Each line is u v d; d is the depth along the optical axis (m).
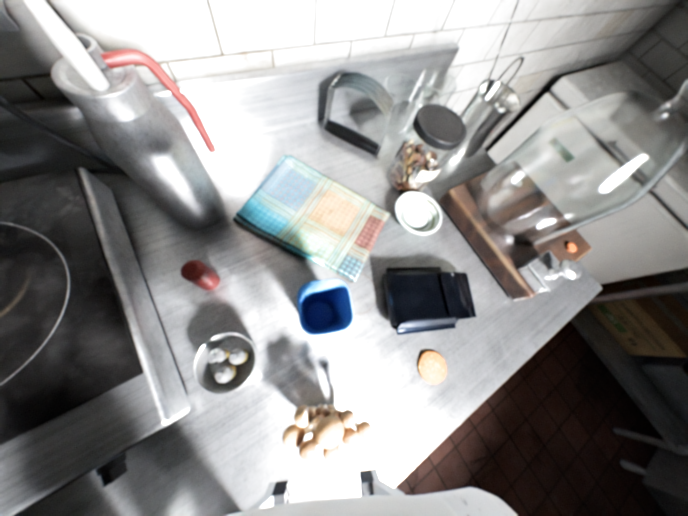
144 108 0.199
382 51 0.448
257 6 0.302
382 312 0.367
